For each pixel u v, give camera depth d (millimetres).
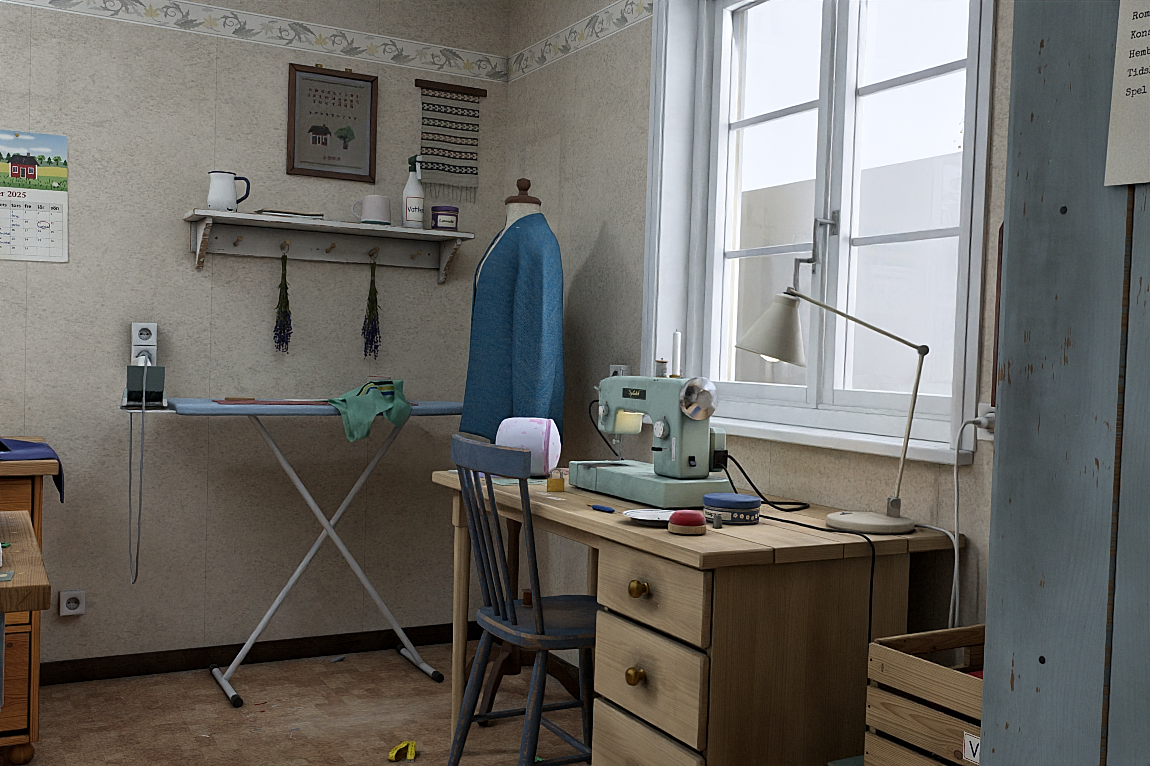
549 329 3065
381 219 3625
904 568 2062
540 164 3753
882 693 1737
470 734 3037
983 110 2089
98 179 3355
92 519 3389
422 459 3903
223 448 3569
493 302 3117
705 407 2287
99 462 3392
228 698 3274
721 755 1874
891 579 2047
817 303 2146
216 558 3574
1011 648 910
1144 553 808
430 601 3942
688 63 3108
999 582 922
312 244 3660
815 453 2508
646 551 1962
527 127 3845
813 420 2665
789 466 2587
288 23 3608
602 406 2568
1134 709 813
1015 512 908
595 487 2524
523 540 3830
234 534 3599
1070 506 863
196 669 3548
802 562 1942
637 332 3189
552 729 2602
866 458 2364
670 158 3093
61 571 3354
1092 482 846
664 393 2364
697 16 3115
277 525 3665
